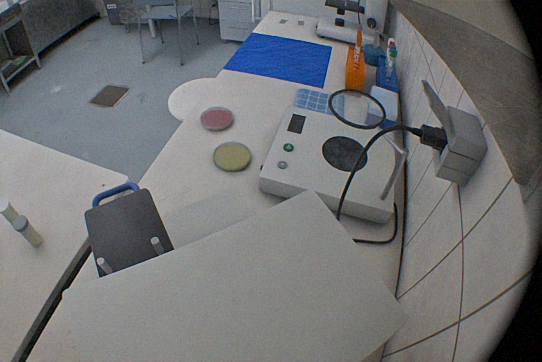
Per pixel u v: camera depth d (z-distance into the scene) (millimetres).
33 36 3100
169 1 2433
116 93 2652
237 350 213
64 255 609
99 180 750
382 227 592
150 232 337
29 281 562
